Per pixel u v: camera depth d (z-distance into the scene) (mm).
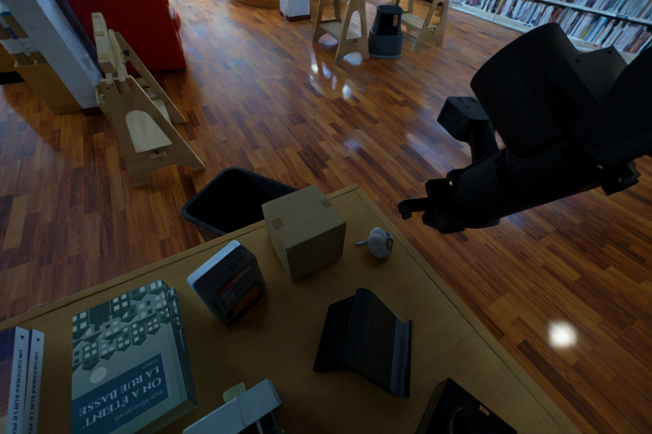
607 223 1635
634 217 1671
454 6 4534
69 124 2131
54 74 2050
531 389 389
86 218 1553
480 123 262
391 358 387
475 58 3233
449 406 333
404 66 3034
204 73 2781
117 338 368
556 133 183
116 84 1323
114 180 1755
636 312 1292
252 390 304
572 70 170
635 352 1181
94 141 2007
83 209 1595
